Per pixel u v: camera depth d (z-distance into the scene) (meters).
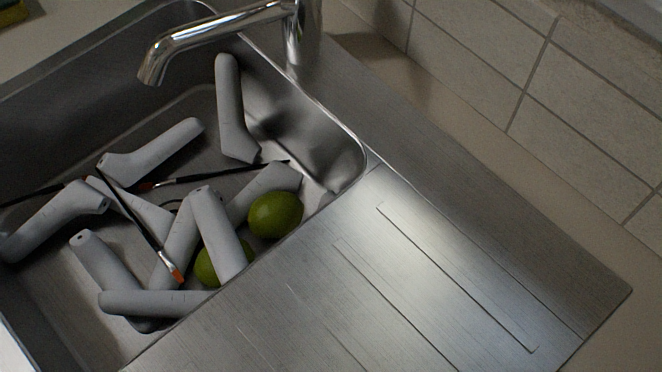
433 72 0.712
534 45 0.566
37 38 0.744
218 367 0.558
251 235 0.793
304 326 0.576
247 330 0.572
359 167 0.697
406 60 0.729
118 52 0.765
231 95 0.790
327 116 0.692
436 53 0.686
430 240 0.618
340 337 0.569
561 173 0.649
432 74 0.716
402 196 0.641
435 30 0.662
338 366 0.559
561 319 0.580
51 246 0.785
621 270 0.606
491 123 0.688
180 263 0.741
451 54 0.667
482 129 0.684
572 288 0.594
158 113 0.882
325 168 0.786
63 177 0.833
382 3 0.705
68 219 0.764
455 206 0.636
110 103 0.812
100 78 0.772
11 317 0.602
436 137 0.675
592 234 0.625
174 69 0.852
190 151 0.853
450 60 0.674
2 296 0.632
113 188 0.779
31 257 0.778
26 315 0.665
